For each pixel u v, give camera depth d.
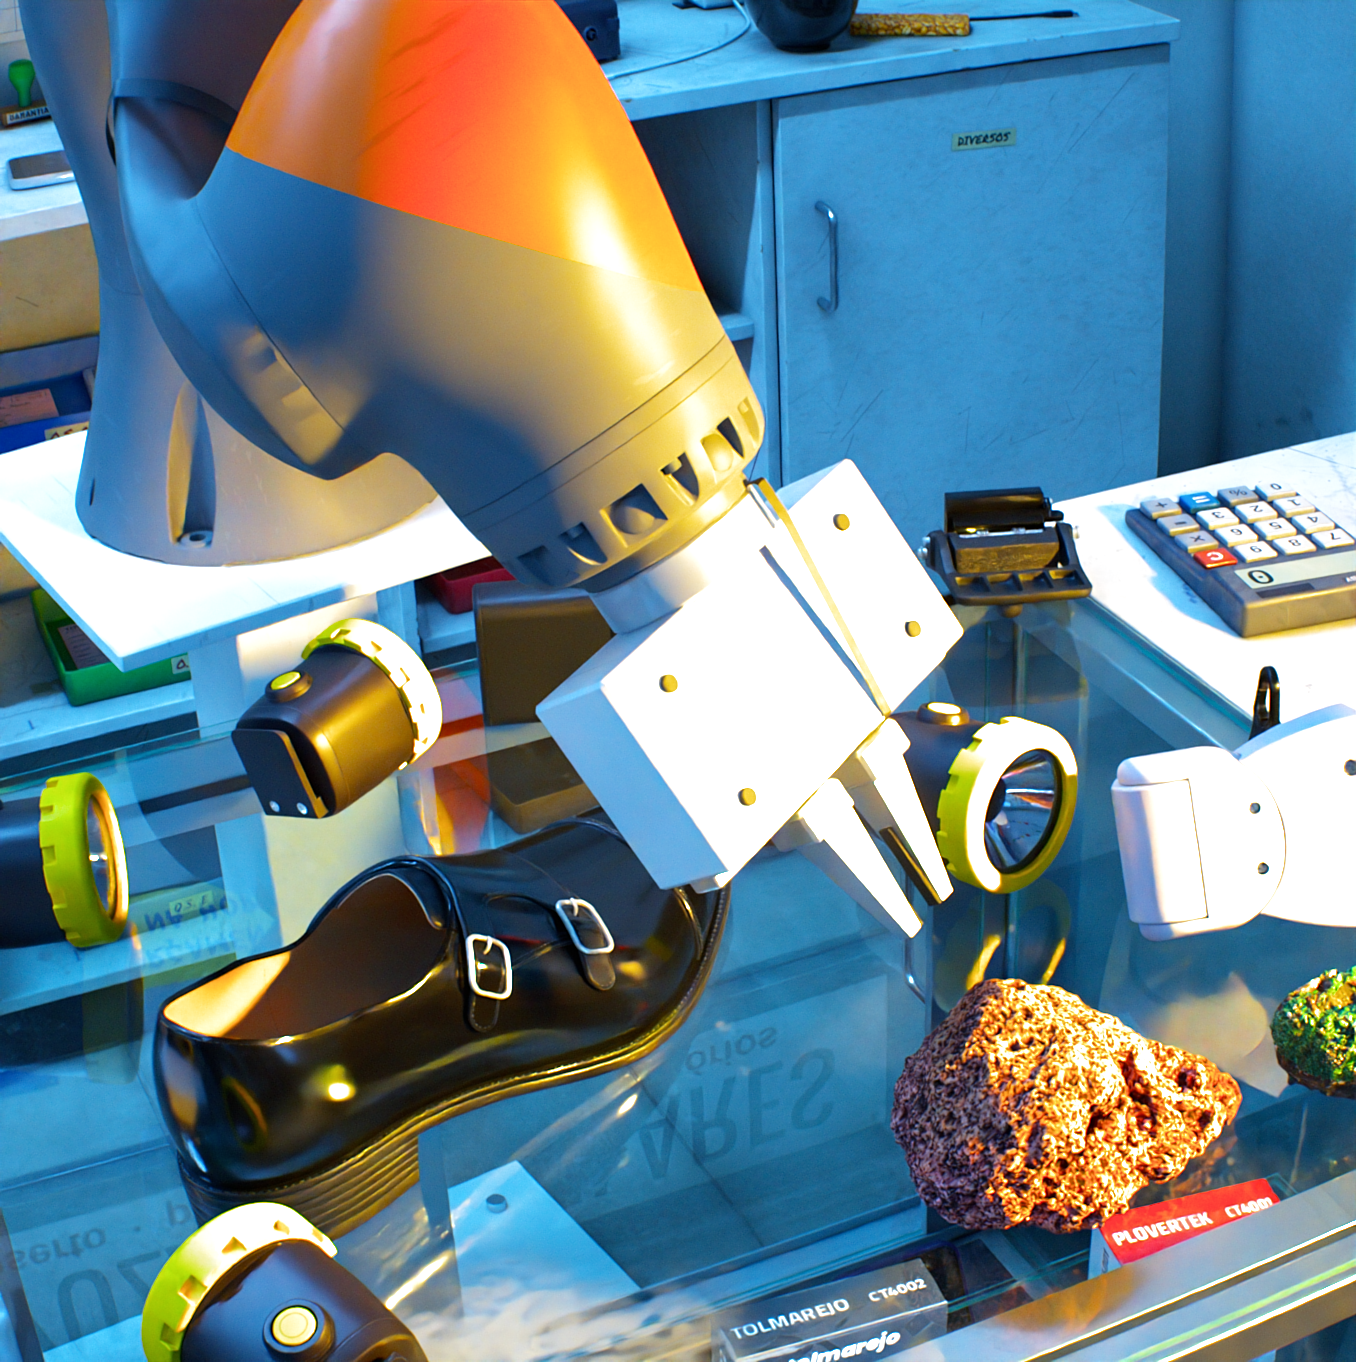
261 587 1.447
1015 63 2.419
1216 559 1.238
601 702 0.756
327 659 1.083
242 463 1.460
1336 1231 0.833
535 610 1.114
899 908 0.823
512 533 0.767
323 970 0.903
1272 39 2.883
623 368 0.744
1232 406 3.167
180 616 1.419
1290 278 2.981
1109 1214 0.823
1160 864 0.953
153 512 1.475
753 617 0.793
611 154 0.743
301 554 1.478
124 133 0.794
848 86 2.356
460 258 0.721
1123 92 2.487
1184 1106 0.851
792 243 2.399
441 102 0.714
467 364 0.735
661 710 0.763
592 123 0.737
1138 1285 0.816
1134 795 0.955
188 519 1.489
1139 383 2.657
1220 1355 0.795
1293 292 2.982
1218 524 1.277
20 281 2.431
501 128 0.719
